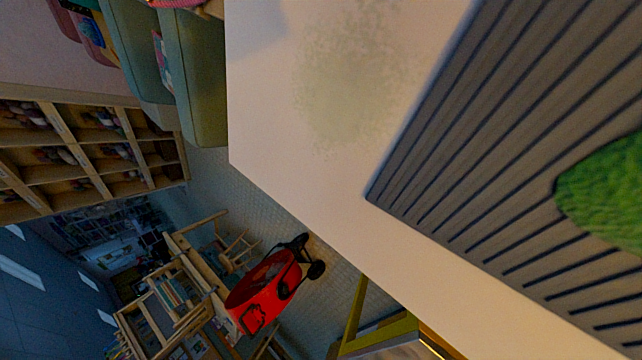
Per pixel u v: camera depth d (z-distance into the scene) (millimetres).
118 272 6768
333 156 145
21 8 1106
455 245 111
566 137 71
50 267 3888
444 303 141
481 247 103
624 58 58
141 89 852
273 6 124
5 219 1369
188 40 510
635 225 66
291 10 118
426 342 242
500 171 86
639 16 53
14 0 1077
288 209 213
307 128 149
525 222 87
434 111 92
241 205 1936
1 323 2087
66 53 1319
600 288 82
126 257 6693
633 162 61
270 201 1561
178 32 489
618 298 81
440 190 105
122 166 1820
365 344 369
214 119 706
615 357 94
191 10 294
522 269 96
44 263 3770
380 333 340
